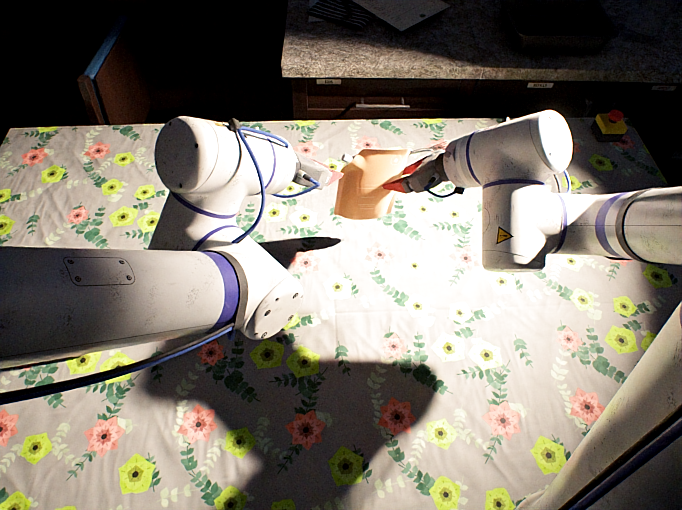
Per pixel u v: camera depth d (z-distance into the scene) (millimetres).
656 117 1597
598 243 700
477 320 1051
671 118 1601
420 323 1044
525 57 1432
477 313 1061
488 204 763
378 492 847
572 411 936
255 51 2013
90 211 1211
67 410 919
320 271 1118
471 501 840
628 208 620
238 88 2163
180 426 907
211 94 2186
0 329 331
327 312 1056
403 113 1565
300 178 784
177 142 594
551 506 450
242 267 574
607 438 361
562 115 1588
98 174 1287
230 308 548
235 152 621
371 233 1186
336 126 1416
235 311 558
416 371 980
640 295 1095
